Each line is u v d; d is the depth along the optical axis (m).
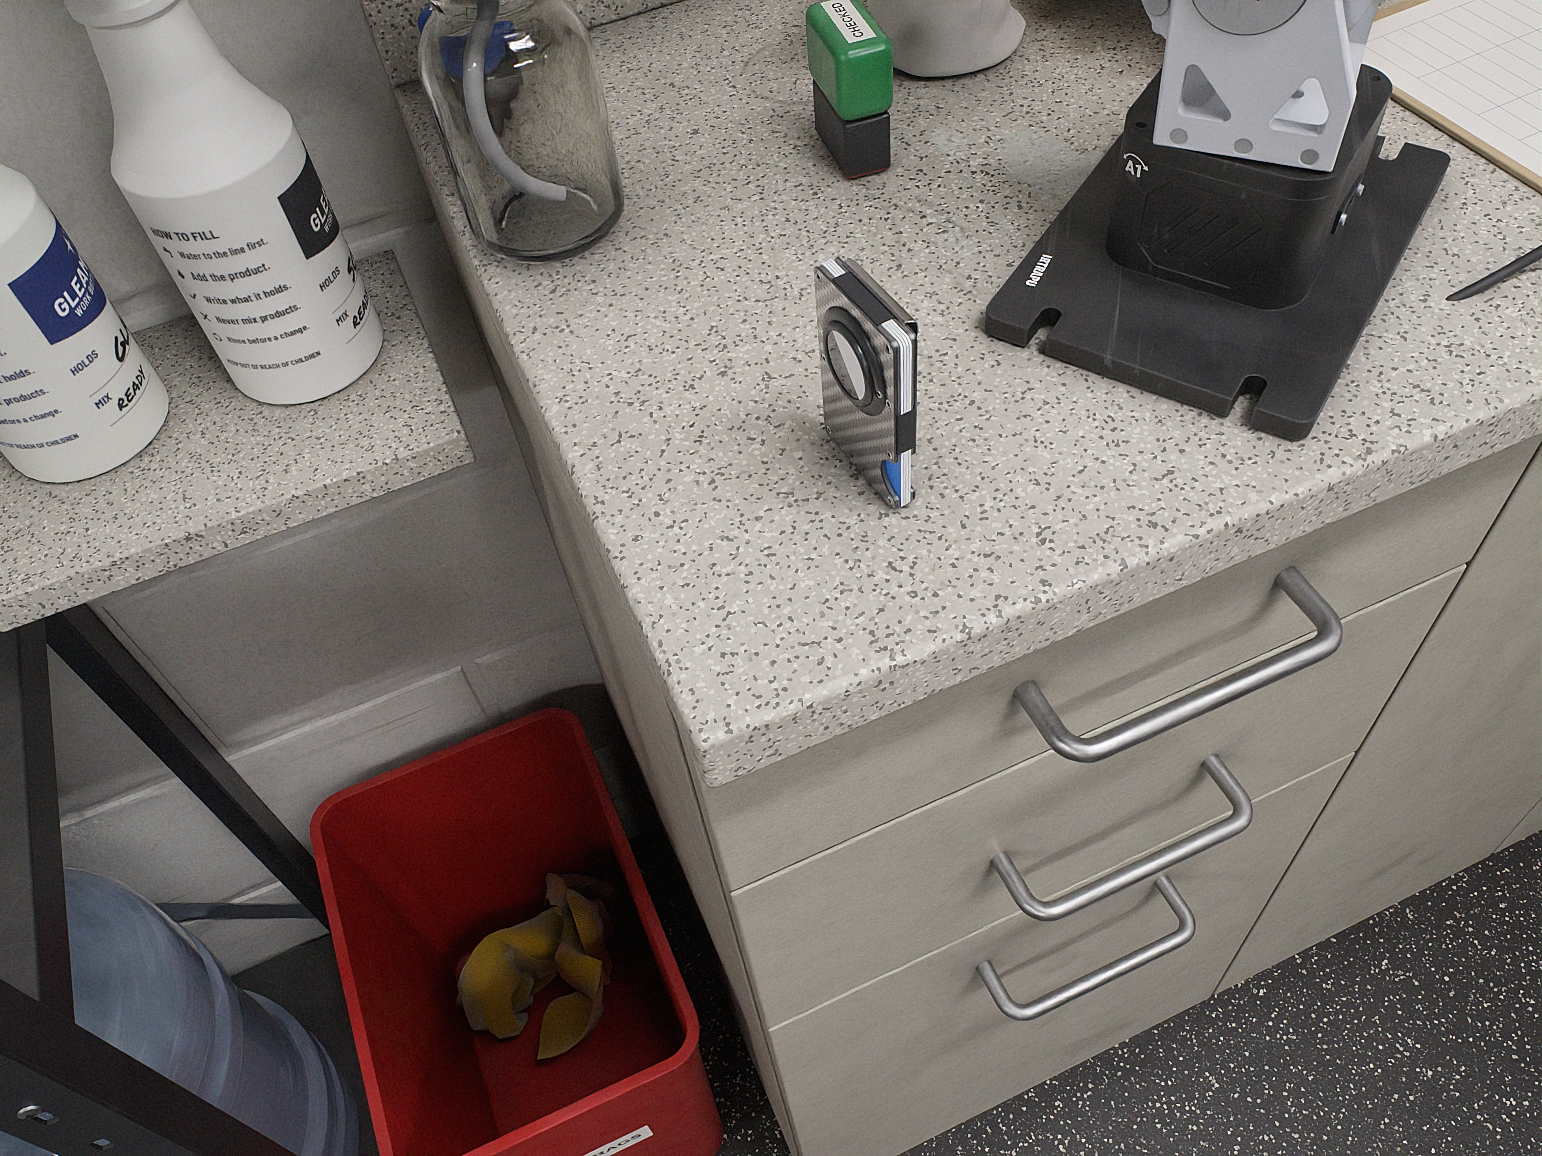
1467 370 0.452
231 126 0.536
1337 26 0.381
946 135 0.567
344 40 0.623
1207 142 0.427
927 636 0.399
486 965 1.157
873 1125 0.938
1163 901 0.817
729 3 0.656
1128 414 0.452
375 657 0.965
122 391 0.604
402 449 0.613
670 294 0.514
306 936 1.217
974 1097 1.011
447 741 1.082
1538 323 0.463
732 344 0.492
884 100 0.522
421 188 0.698
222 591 0.852
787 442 0.457
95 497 0.610
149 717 0.901
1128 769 0.616
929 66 0.588
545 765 1.107
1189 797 0.685
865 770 0.496
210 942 1.156
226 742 0.967
